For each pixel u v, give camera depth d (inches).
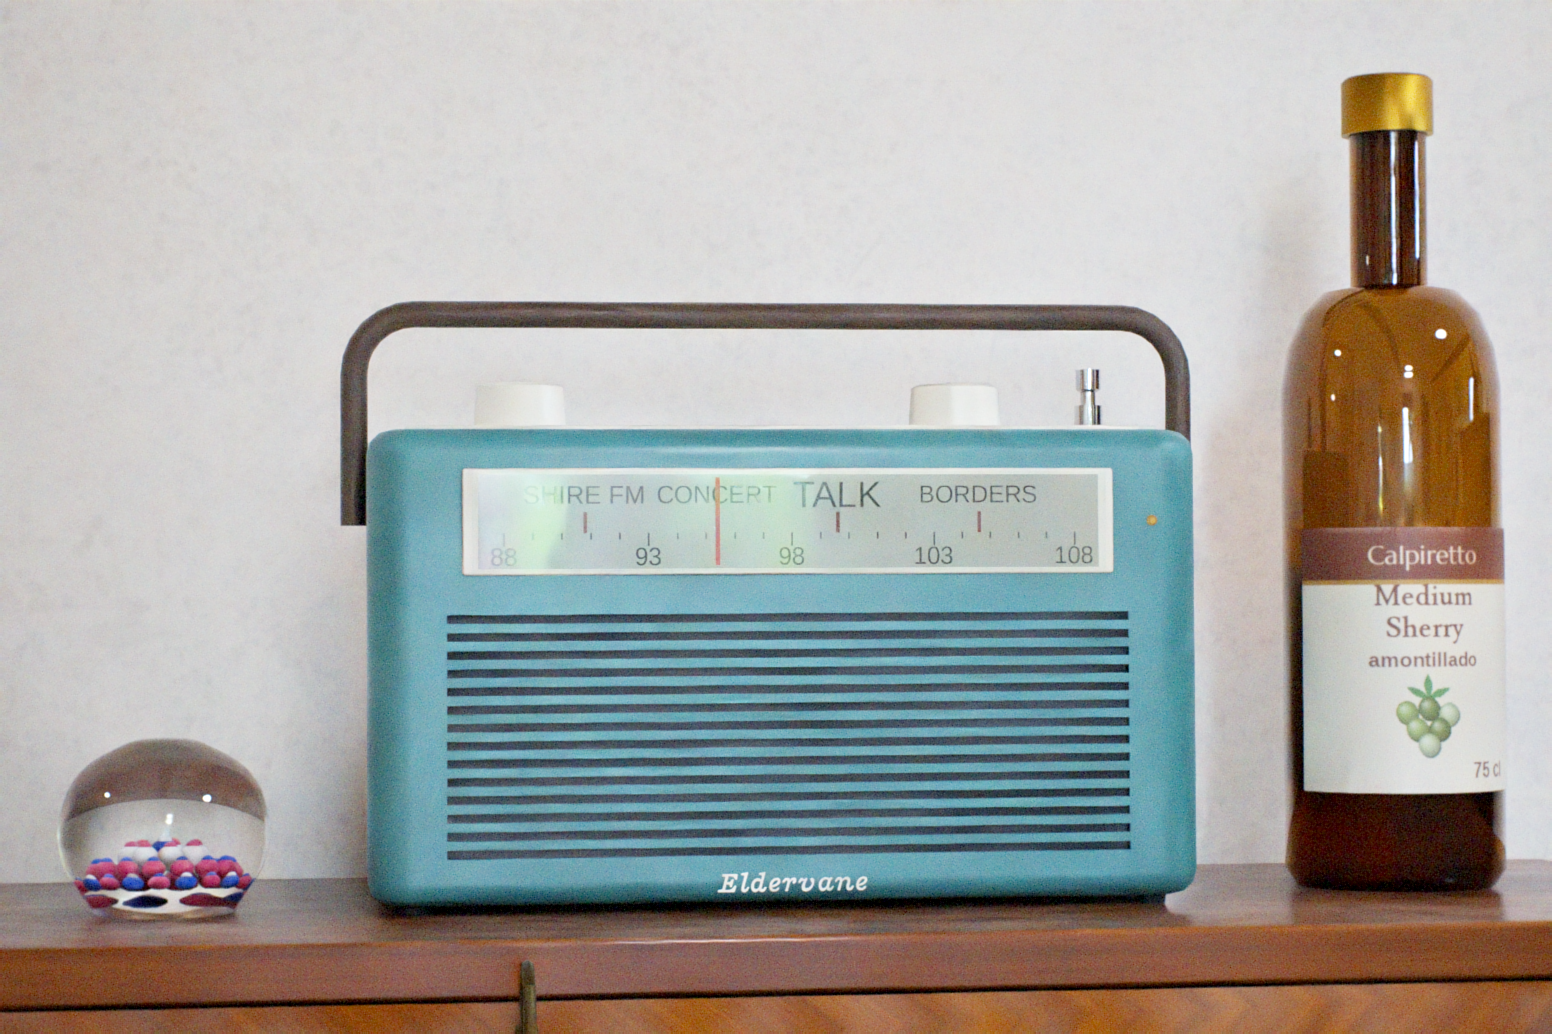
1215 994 39.01
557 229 48.65
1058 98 49.65
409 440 40.91
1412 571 43.62
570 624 41.05
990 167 49.49
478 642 40.90
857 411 49.13
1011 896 41.91
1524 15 50.60
